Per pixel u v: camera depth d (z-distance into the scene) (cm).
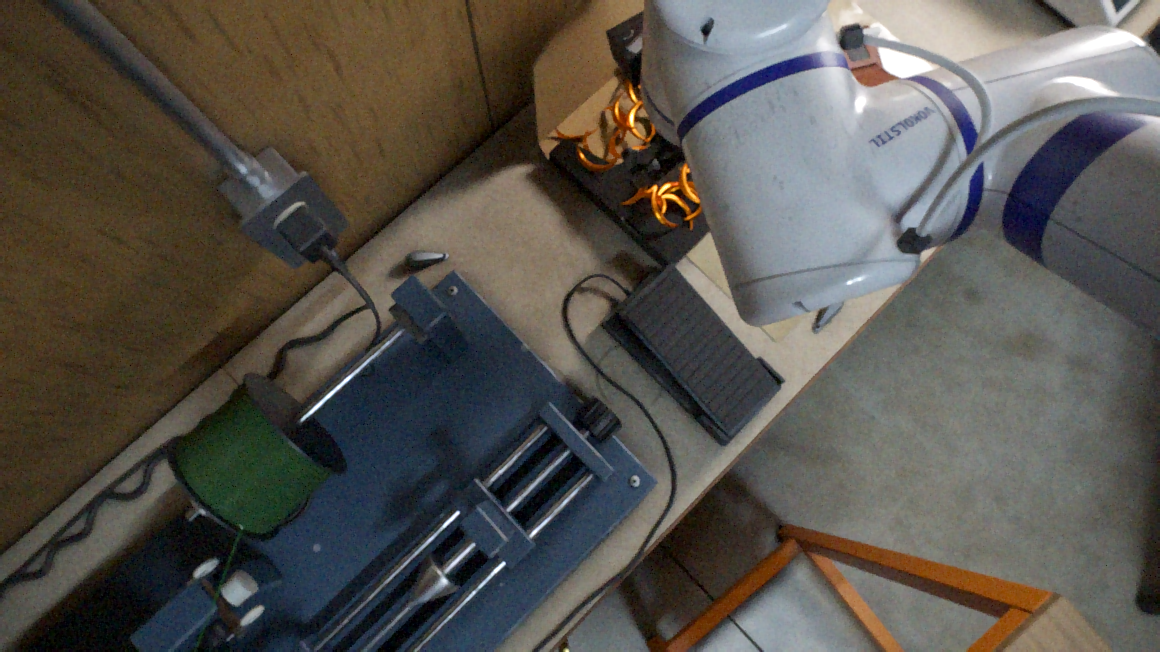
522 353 73.3
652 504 72.0
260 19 44.1
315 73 51.7
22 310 47.9
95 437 67.6
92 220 46.4
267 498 52.9
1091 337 168.4
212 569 55.5
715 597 154.3
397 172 72.3
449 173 80.4
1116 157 28.7
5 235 42.2
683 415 74.1
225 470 51.5
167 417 73.8
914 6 85.9
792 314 33.7
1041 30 85.2
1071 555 156.7
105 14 36.4
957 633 152.8
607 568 70.5
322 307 76.6
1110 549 157.1
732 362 70.5
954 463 161.3
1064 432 163.1
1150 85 33.4
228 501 51.5
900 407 164.2
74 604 69.4
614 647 151.8
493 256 78.1
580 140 81.0
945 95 33.5
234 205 52.5
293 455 52.7
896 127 32.8
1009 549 157.0
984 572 155.8
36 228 43.5
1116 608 154.2
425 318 56.9
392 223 79.0
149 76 38.7
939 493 159.7
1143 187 27.4
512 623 67.2
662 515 71.5
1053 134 31.2
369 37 53.1
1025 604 73.5
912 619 153.4
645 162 57.5
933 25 85.3
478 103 74.0
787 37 32.5
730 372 70.4
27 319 48.9
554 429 66.3
